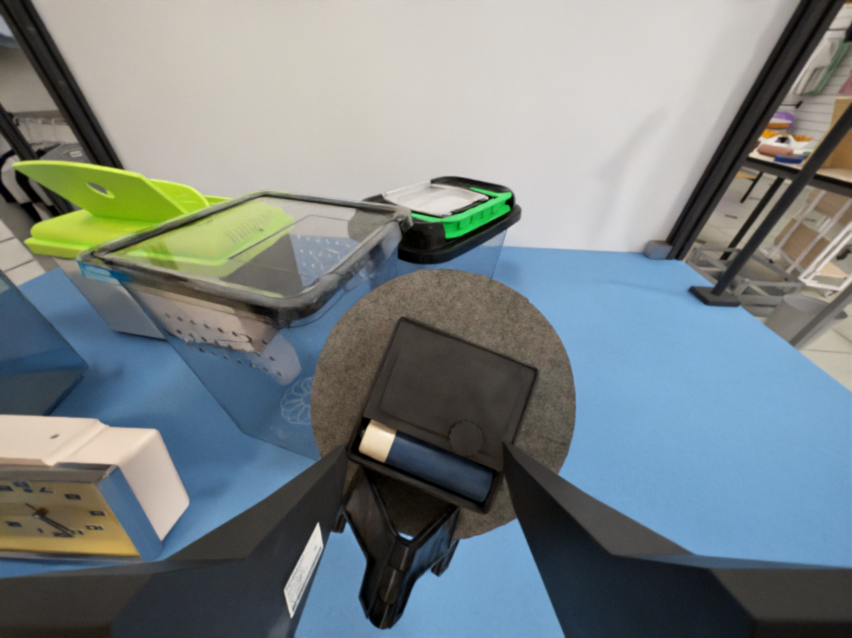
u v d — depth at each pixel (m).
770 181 4.841
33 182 1.325
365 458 0.120
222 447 0.366
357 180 0.755
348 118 0.676
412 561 0.088
